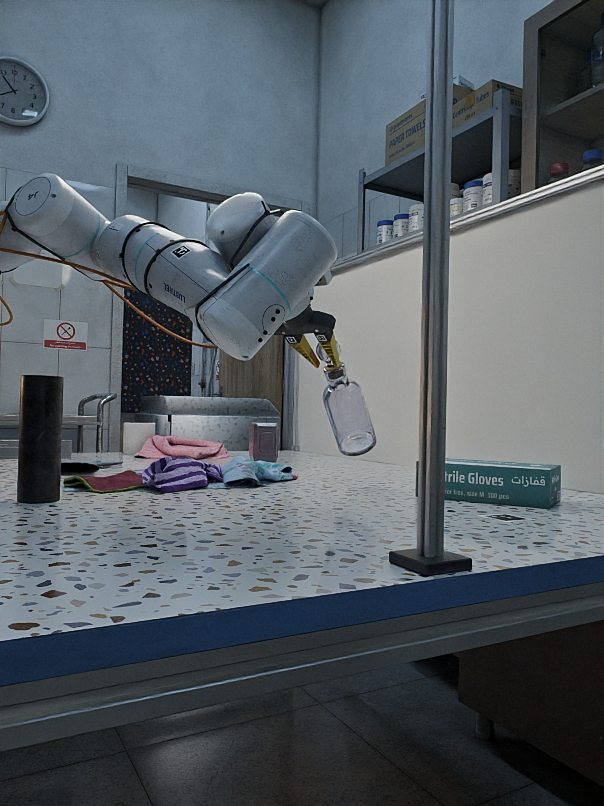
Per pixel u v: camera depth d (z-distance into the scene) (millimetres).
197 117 3318
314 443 2290
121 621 447
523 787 1533
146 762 1602
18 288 2889
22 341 2897
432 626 607
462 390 1623
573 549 727
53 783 1503
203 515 898
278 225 866
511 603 644
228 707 1907
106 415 3082
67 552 653
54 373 2964
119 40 3120
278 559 644
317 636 532
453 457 1645
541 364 1405
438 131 625
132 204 6527
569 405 1337
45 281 2945
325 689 2047
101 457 1870
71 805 1422
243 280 827
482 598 611
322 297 2270
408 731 1789
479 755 1672
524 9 2341
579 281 1324
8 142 2871
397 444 1857
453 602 593
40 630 425
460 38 2641
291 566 616
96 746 1671
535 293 1425
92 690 443
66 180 2994
